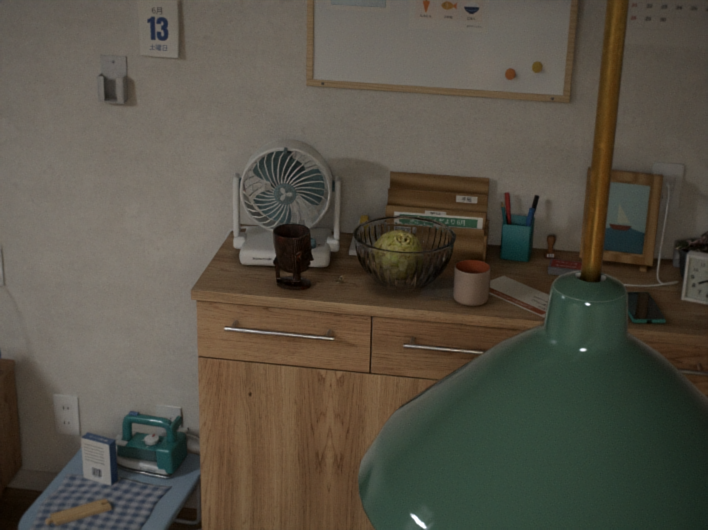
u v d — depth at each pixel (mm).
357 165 3237
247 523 3188
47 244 3463
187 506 3687
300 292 2965
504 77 3086
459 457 1041
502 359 1081
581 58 3048
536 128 3128
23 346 3592
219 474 3149
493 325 2875
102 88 3238
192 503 3680
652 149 3100
